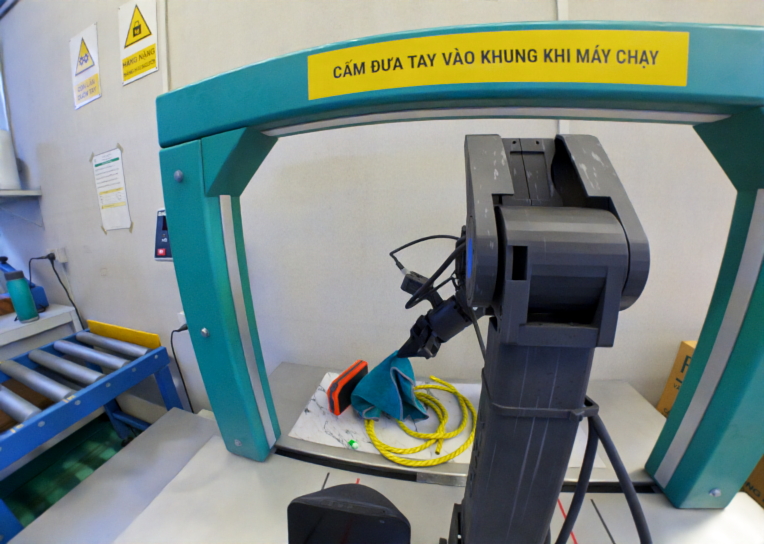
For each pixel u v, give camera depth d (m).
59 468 0.898
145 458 0.556
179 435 0.644
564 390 0.115
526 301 0.112
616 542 0.228
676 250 0.484
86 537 0.361
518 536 0.129
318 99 0.224
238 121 0.245
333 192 0.632
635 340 0.552
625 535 0.232
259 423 0.375
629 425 0.387
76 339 0.912
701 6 0.356
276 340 0.779
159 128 0.267
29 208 0.982
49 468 0.888
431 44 0.192
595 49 0.165
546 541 0.138
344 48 0.207
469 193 0.150
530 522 0.126
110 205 0.821
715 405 0.221
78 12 0.661
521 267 0.119
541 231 0.110
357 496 0.265
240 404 0.346
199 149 0.263
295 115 0.235
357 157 0.599
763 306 0.183
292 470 0.366
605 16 0.407
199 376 0.919
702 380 0.239
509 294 0.114
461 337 0.651
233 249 0.328
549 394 0.117
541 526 0.124
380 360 0.716
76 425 0.950
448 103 0.214
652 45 0.153
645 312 0.531
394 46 0.198
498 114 0.230
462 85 0.196
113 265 0.896
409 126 0.558
